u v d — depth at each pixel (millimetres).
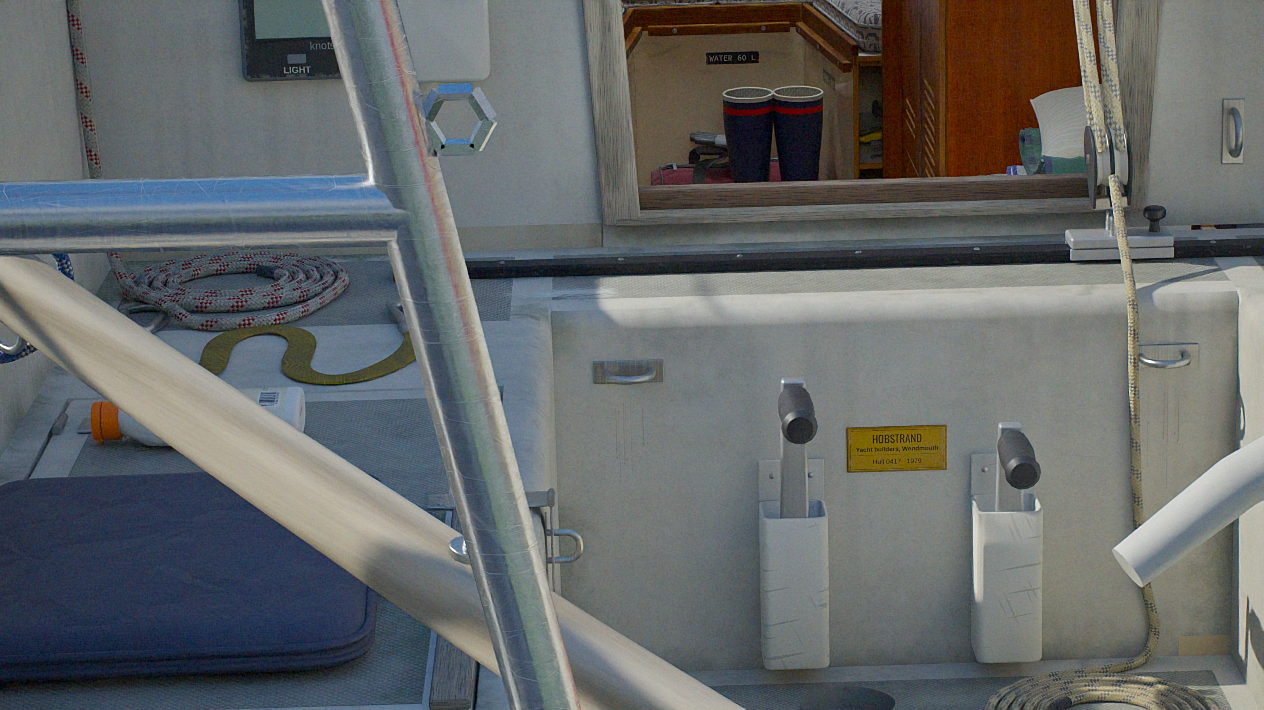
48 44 3006
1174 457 3081
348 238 1092
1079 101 5707
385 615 2243
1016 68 5941
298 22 3194
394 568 1614
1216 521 1175
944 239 3268
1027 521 3033
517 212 3265
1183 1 3217
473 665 2129
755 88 7175
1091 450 3078
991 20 5917
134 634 2122
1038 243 3241
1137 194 3246
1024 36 5926
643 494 3084
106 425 2636
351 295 3113
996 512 3031
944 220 3273
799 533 3033
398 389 2796
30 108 2890
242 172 3251
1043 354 3052
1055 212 3250
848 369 3054
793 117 7070
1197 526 1174
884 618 3120
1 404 2653
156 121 3236
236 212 1089
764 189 3295
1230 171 3263
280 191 1090
